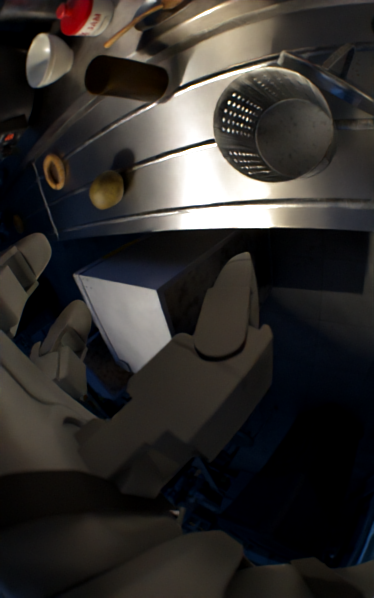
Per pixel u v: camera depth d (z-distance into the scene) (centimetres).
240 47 21.0
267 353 5.8
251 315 7.0
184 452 5.5
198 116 30.8
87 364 160.4
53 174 61.8
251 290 7.6
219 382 5.1
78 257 265.8
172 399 5.1
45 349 11.9
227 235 84.2
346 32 12.7
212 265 77.3
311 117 22.3
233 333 6.1
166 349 6.8
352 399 137.7
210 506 324.8
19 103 35.8
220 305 7.1
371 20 9.5
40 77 30.7
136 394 5.4
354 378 129.4
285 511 85.4
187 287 68.0
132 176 44.8
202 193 38.2
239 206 35.4
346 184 24.6
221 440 5.6
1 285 7.8
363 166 22.0
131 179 45.4
